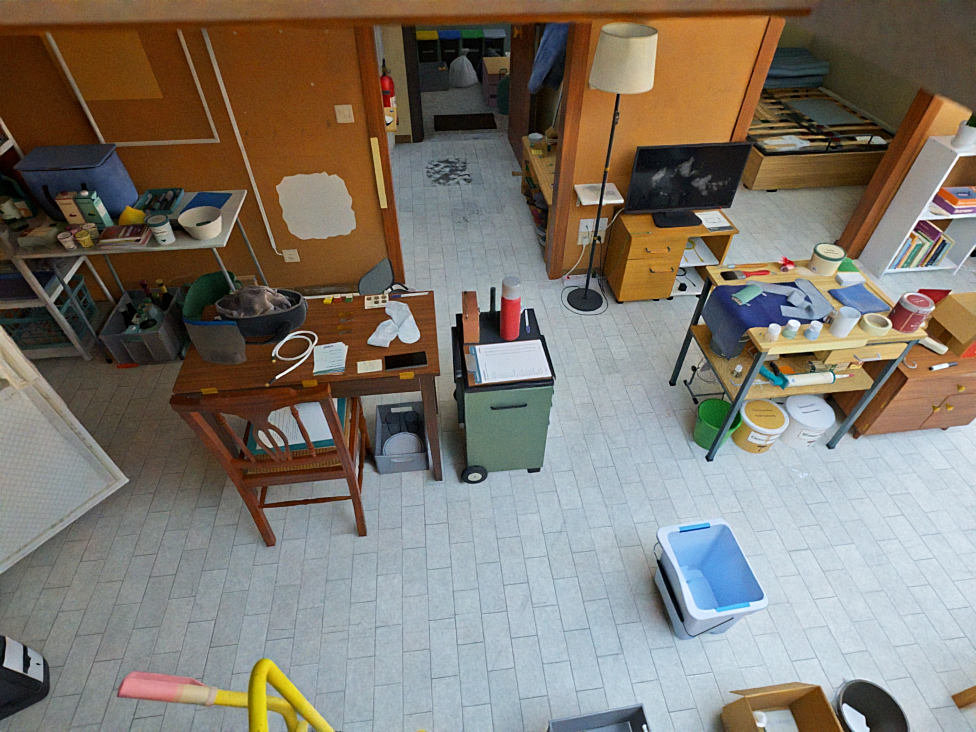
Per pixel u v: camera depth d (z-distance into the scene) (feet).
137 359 9.726
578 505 7.843
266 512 7.716
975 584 7.073
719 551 6.661
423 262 12.162
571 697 6.112
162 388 9.385
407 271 11.911
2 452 6.054
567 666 6.337
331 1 1.154
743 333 6.931
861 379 7.730
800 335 6.803
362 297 7.266
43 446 6.397
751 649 6.487
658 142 9.857
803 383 7.506
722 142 9.326
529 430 7.435
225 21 1.164
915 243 11.334
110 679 6.196
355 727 5.889
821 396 9.397
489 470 8.008
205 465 8.270
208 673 6.249
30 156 8.192
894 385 7.761
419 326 6.857
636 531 7.561
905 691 6.185
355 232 10.390
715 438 8.087
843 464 8.393
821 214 13.848
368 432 8.748
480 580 7.050
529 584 7.019
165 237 8.110
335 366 6.328
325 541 7.413
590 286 11.585
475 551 7.331
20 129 8.422
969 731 5.915
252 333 6.593
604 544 7.420
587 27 8.354
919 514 7.790
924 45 1.022
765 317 7.038
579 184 10.256
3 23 1.112
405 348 6.566
